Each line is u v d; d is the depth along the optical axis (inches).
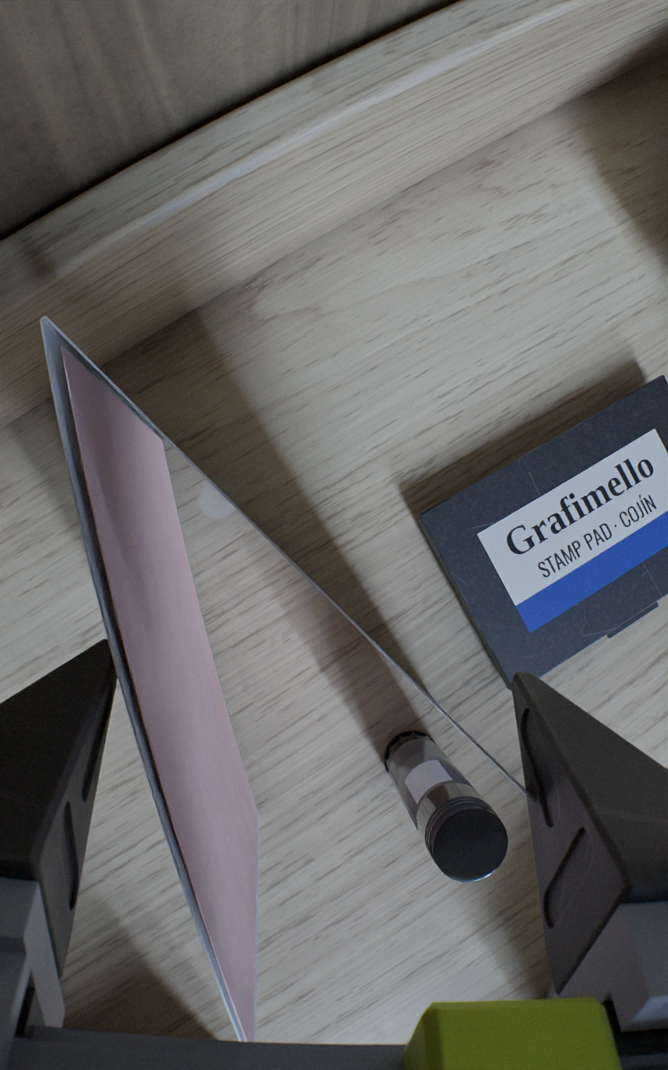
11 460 10.76
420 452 11.40
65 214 7.66
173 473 10.99
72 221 7.66
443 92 8.98
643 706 11.35
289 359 11.35
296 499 11.14
